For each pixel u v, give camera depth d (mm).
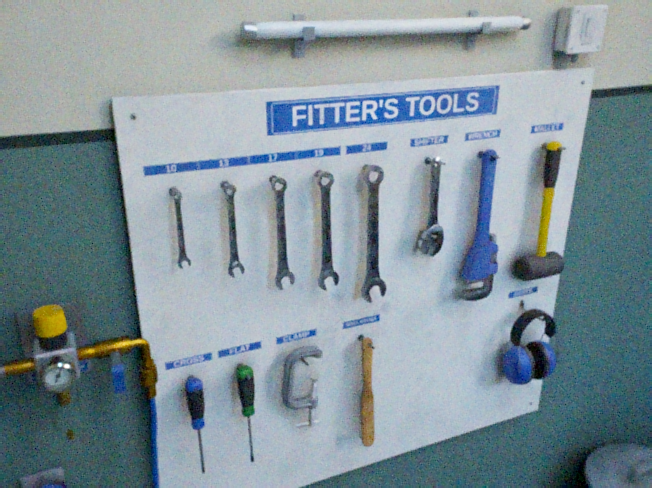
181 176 1054
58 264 1041
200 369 1206
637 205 1595
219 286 1159
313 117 1115
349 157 1176
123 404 1185
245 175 1101
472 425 1605
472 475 1710
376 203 1194
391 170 1226
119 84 981
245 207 1123
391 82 1157
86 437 1178
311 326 1280
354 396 1399
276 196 1104
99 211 1038
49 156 977
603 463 1764
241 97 1049
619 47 1382
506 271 1458
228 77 1047
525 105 1306
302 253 1208
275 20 1047
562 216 1470
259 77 1069
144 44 976
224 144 1065
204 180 1073
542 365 1504
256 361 1254
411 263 1331
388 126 1187
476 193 1337
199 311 1160
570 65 1343
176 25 985
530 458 1793
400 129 1201
